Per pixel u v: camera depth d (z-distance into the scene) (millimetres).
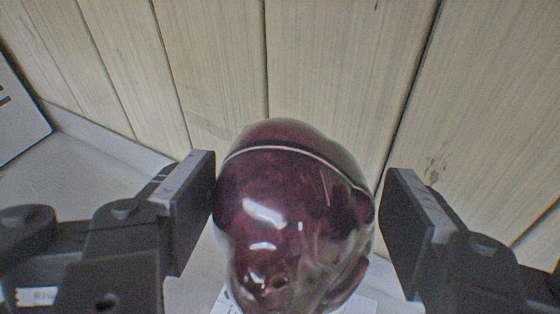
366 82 225
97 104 456
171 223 77
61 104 522
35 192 495
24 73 520
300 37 228
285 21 225
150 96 375
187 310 378
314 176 98
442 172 240
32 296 62
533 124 186
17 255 56
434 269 71
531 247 245
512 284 55
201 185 95
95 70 397
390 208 100
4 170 526
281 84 265
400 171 100
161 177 94
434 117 215
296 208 92
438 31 180
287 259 91
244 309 87
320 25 214
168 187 80
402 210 90
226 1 237
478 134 207
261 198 91
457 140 217
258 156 100
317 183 97
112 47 349
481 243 63
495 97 187
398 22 189
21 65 507
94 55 376
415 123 225
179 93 341
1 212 64
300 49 234
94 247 56
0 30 457
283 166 97
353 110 246
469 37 174
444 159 232
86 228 69
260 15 234
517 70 173
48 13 366
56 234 65
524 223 233
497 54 173
